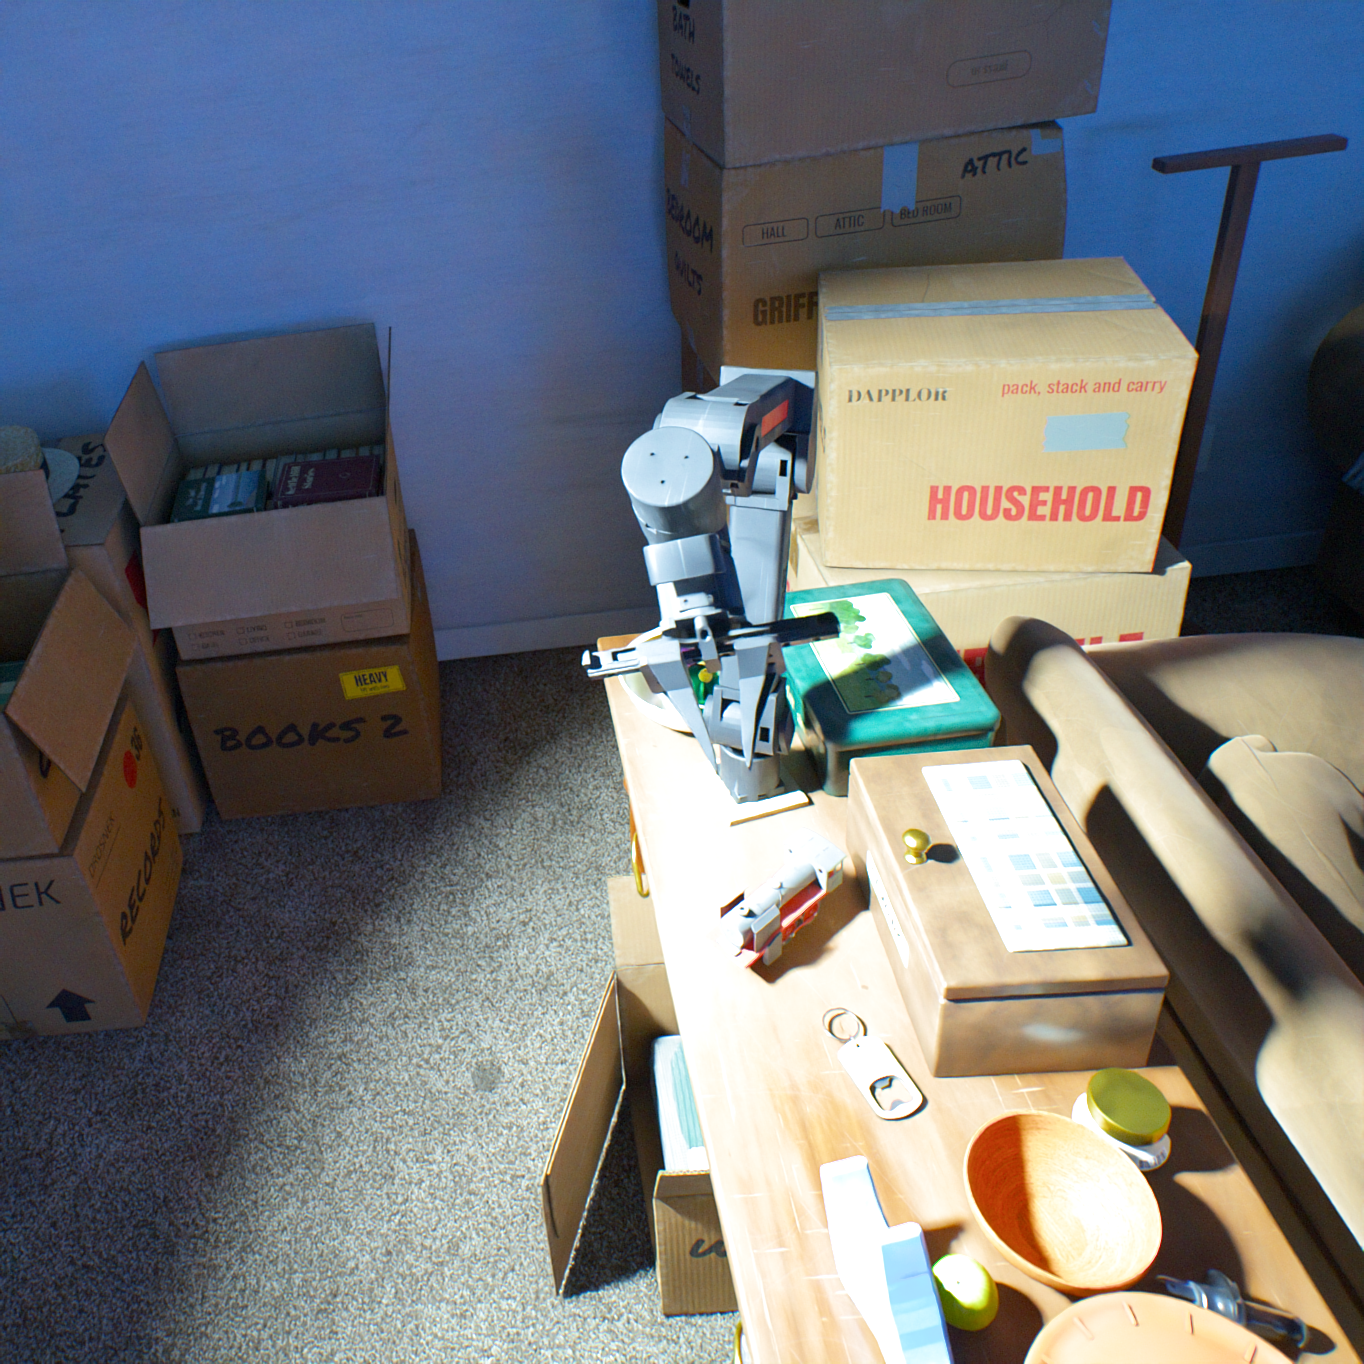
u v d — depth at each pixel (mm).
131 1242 1667
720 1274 1440
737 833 1183
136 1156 1778
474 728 2515
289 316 2321
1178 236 2233
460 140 2149
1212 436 2438
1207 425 2427
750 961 1020
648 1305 1507
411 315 2319
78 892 1818
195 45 2069
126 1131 1823
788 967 1042
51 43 2069
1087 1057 916
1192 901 990
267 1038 1928
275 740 2254
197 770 2367
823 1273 826
